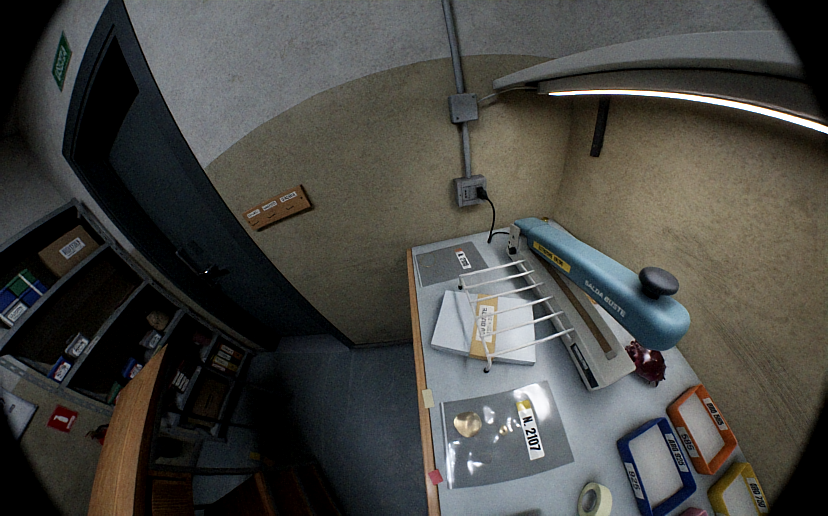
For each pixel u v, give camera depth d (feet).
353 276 2.499
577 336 0.801
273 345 4.597
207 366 1.886
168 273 2.112
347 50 0.869
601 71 0.375
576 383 0.755
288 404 3.327
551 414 0.690
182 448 1.716
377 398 3.292
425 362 1.140
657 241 0.740
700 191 0.378
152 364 1.101
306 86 1.000
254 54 0.721
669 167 0.533
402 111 1.238
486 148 1.472
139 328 1.912
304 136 1.270
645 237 0.837
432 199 1.814
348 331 3.656
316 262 2.269
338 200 1.731
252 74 0.821
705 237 0.394
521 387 0.860
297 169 1.457
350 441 2.650
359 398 3.338
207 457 2.012
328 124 1.239
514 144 1.437
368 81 1.052
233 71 0.752
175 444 1.615
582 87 0.501
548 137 1.365
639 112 0.586
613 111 0.774
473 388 0.940
